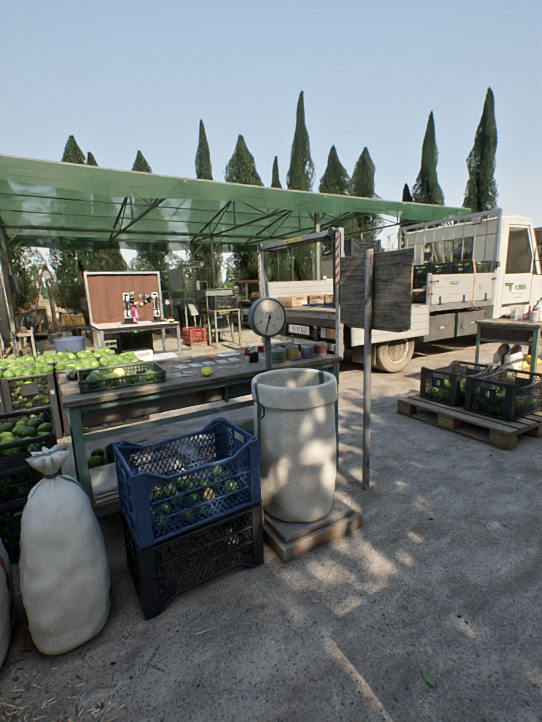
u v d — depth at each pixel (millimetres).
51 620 1273
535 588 1543
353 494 2239
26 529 1295
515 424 2849
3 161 4849
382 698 1161
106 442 3147
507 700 1151
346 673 1234
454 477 2395
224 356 2559
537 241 10473
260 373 1978
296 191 7093
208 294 7879
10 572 1449
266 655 1300
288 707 1145
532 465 2520
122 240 12886
